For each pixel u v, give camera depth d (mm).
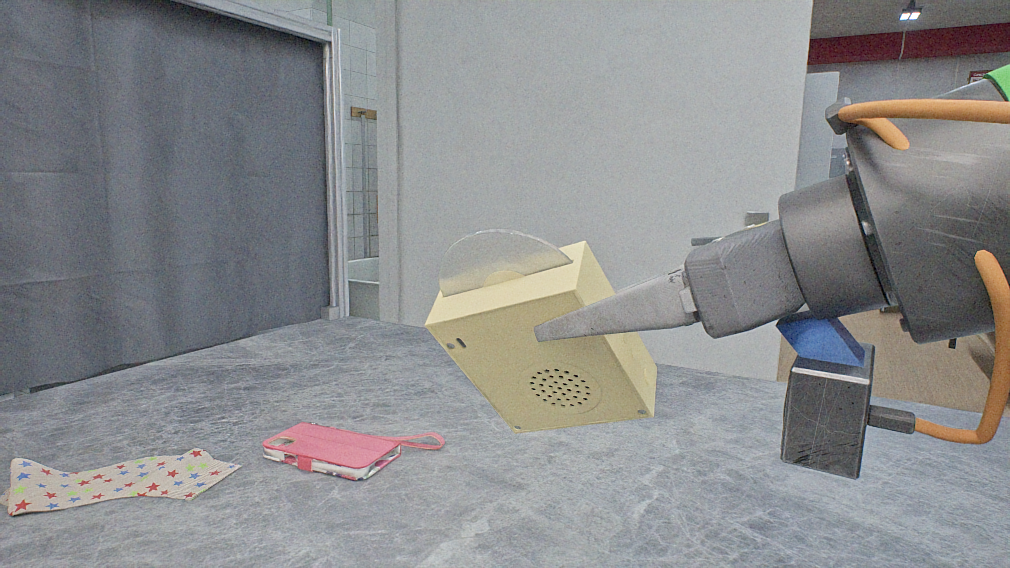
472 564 493
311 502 582
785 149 1188
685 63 1248
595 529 546
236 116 1123
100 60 915
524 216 1459
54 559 489
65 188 882
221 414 793
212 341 1115
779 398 892
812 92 4855
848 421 263
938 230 222
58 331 894
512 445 716
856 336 4720
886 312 5654
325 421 777
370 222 4147
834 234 257
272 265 1228
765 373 1262
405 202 1609
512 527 547
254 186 1177
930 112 191
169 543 513
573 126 1374
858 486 634
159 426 752
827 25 6675
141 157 968
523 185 1449
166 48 997
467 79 1477
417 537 529
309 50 1251
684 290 262
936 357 4173
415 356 1069
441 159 1541
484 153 1484
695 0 1223
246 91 1139
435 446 705
